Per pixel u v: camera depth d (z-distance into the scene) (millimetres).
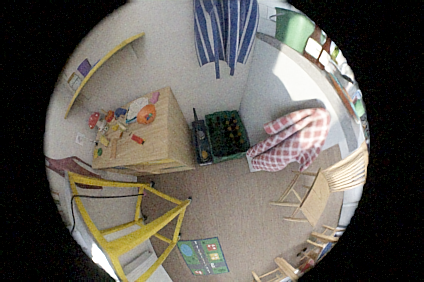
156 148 389
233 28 184
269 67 309
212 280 382
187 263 545
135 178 916
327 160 755
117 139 431
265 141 368
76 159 244
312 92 156
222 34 250
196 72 480
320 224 407
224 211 783
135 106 441
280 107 347
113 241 76
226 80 564
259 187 825
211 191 859
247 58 382
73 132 230
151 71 396
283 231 592
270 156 346
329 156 764
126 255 254
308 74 139
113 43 132
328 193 302
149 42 236
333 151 766
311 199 342
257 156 463
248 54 355
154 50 288
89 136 402
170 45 290
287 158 265
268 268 352
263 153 410
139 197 680
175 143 499
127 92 456
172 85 532
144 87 478
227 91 662
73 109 202
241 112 841
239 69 483
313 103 168
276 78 301
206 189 868
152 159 375
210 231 718
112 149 390
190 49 336
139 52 263
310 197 350
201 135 955
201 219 770
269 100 412
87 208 213
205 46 328
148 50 275
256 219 715
